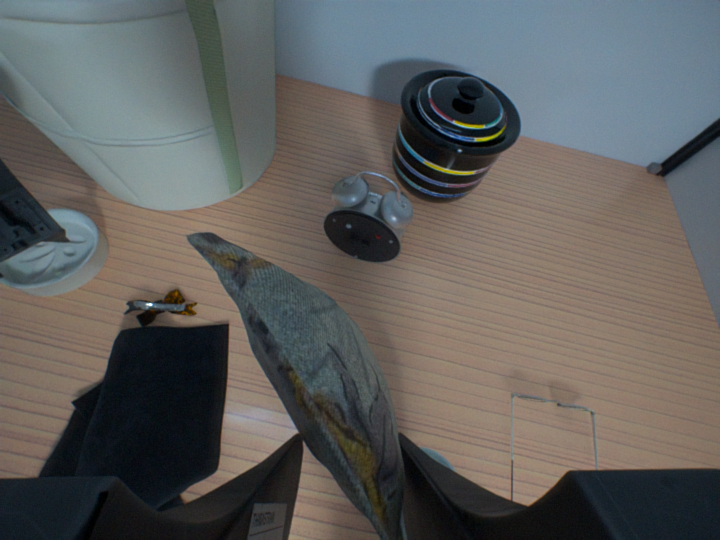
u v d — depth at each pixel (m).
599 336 0.509
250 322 0.086
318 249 0.509
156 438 0.336
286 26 0.607
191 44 0.308
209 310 0.441
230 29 0.326
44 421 0.359
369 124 0.660
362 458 0.082
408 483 0.107
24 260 0.425
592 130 0.675
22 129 0.533
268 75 0.438
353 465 0.080
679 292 0.573
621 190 0.677
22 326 0.399
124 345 0.390
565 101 0.634
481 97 0.461
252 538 0.072
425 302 0.493
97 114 0.334
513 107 0.484
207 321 0.434
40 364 0.383
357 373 0.105
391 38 0.593
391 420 0.107
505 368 0.463
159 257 0.465
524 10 0.522
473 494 0.074
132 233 0.476
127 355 0.385
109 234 0.471
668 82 0.573
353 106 0.679
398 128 0.500
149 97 0.329
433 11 0.545
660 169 0.703
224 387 0.396
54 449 0.338
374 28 0.583
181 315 0.432
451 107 0.441
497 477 0.397
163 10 0.272
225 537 0.058
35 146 0.522
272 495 0.088
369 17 0.570
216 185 0.483
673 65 0.550
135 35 0.277
